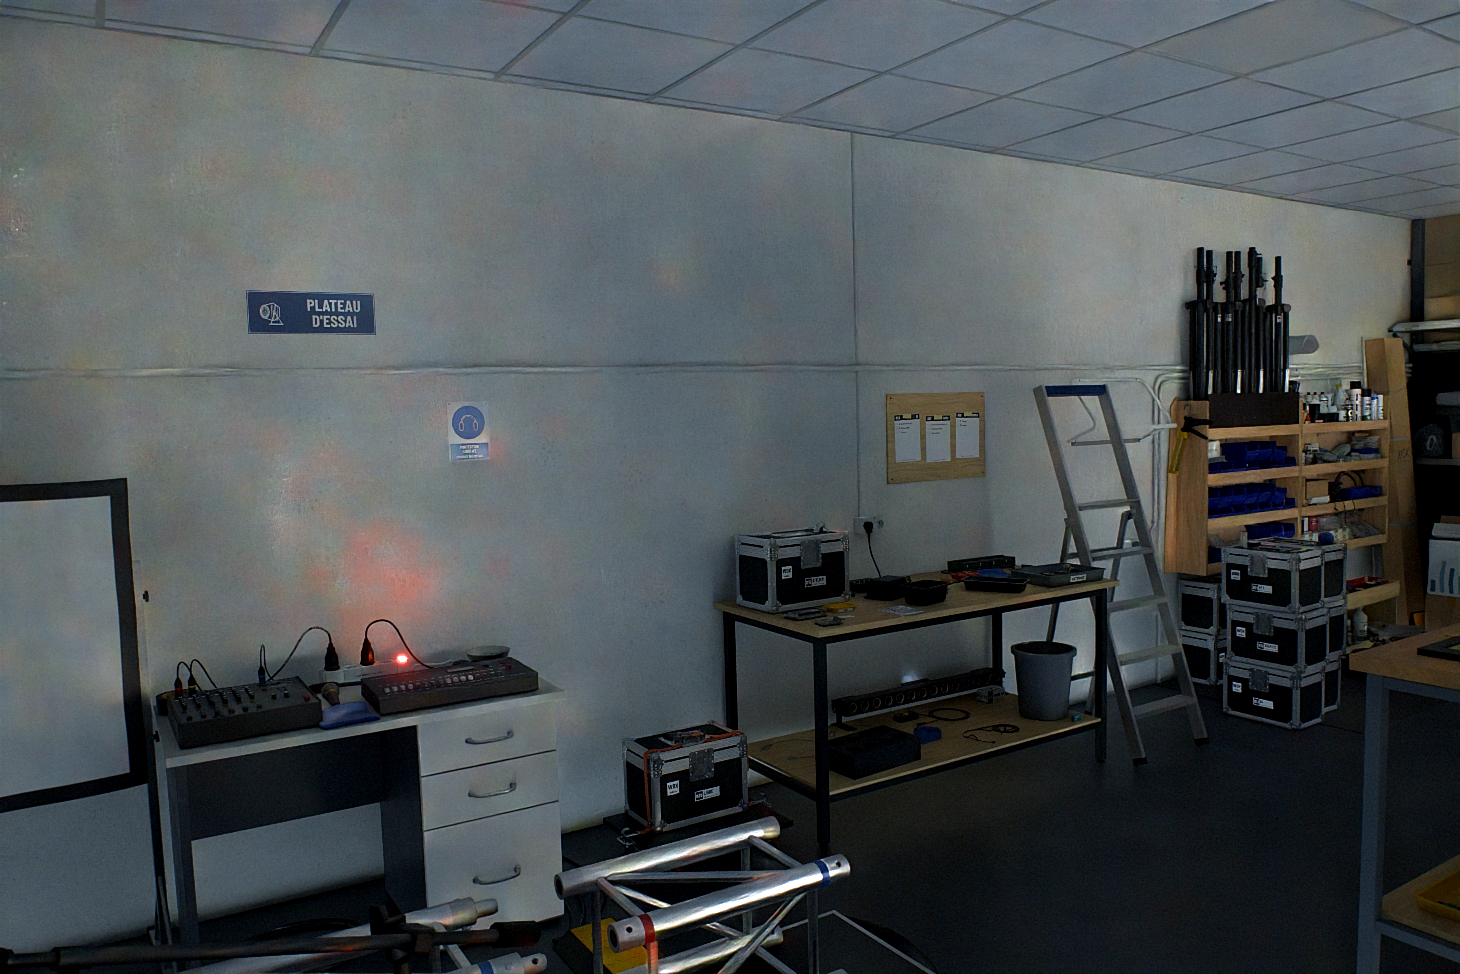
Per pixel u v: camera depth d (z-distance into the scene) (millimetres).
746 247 4211
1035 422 5136
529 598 3798
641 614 4042
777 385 4322
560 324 3809
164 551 3167
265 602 3327
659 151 3985
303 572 3384
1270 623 4901
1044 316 5134
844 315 4486
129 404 3098
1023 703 4520
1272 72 3744
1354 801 3964
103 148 3028
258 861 3350
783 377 4336
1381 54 3553
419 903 3066
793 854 3673
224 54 3183
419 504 3572
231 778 3113
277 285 3299
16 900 2999
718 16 3099
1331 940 2951
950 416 4820
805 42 3344
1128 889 3320
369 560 3492
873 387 4589
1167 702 4616
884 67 3612
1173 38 3365
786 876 1967
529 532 3786
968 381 4886
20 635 2677
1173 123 4429
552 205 3770
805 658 4466
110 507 2790
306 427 3367
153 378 3129
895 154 4592
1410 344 7054
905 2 3028
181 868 2704
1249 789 4131
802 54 3458
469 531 3669
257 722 2740
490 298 3667
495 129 3645
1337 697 5117
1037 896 3297
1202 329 5579
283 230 3300
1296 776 4252
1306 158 5127
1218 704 5298
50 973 2957
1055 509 5242
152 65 3082
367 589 3493
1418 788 4066
